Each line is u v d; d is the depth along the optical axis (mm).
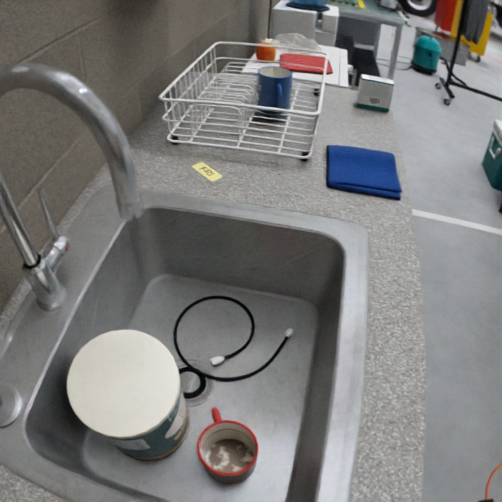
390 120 942
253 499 490
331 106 970
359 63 3193
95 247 594
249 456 535
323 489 360
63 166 616
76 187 674
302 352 674
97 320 578
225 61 1506
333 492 357
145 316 712
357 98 980
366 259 596
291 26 1700
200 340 683
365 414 427
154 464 519
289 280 726
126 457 522
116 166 301
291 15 1655
